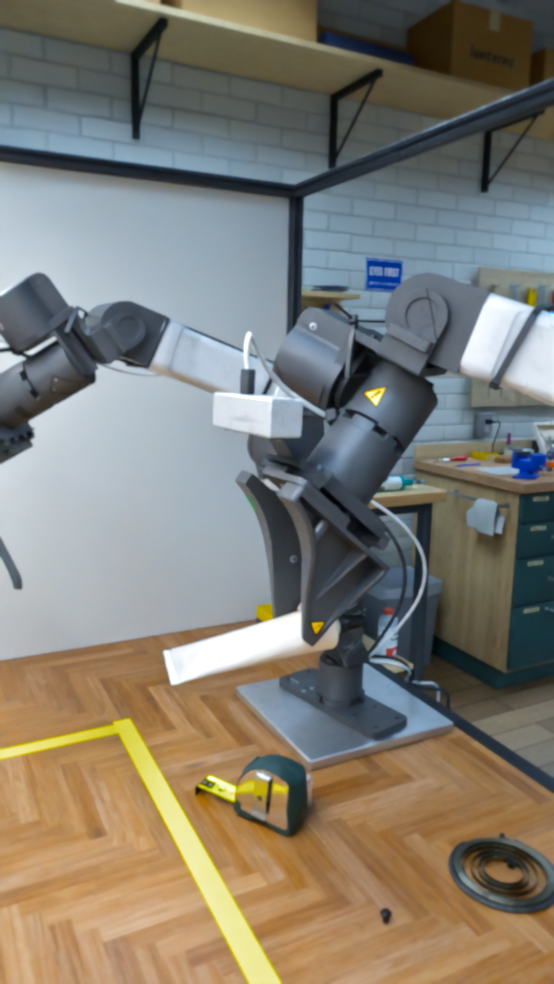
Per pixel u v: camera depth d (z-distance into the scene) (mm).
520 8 3287
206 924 645
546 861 725
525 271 3525
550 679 3187
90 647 1241
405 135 3127
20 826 773
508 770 895
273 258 1275
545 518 2933
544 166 3510
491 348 490
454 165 3270
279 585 564
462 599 3207
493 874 714
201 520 1299
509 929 646
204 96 2706
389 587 3420
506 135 3374
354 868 719
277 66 2653
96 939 627
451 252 3345
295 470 511
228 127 2767
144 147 2638
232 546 1337
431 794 843
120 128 2589
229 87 2743
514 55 2913
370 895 684
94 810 802
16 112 2429
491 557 3029
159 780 860
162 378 1222
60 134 2503
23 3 2204
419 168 3188
